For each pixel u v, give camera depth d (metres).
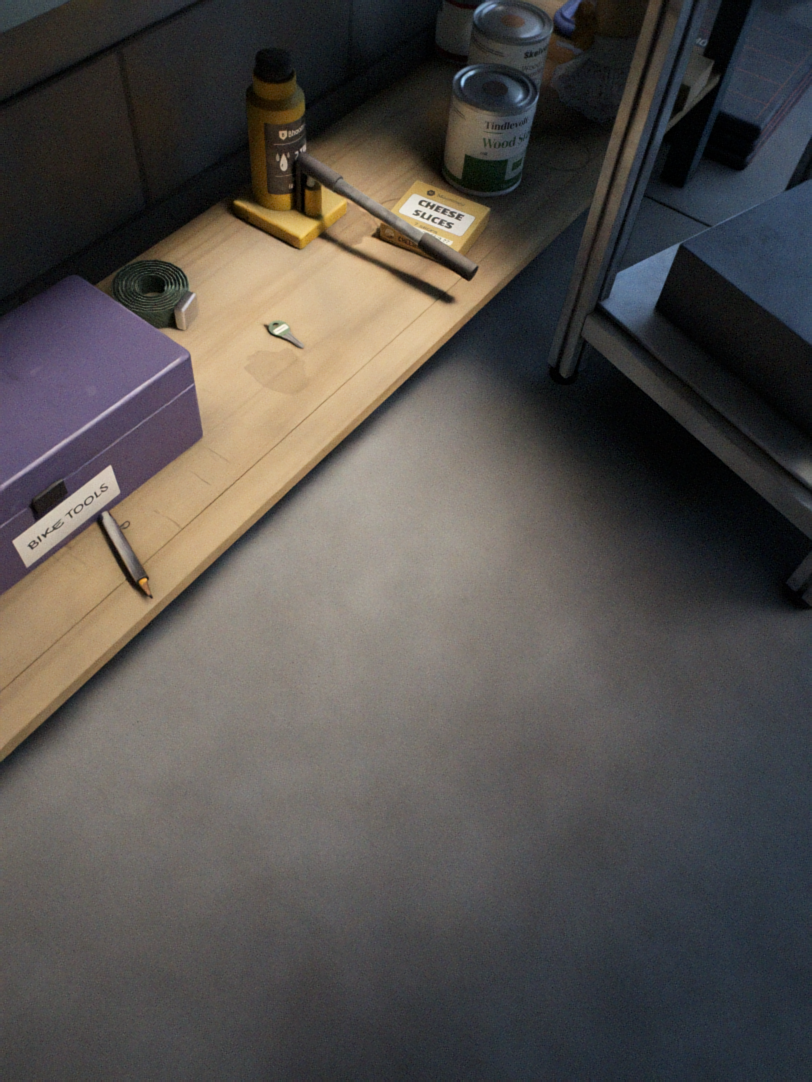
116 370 0.841
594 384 1.325
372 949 0.884
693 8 0.904
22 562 0.834
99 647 0.818
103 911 0.885
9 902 0.883
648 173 1.053
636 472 1.239
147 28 1.013
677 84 0.968
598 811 0.975
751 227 1.143
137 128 1.071
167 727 0.990
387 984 0.868
